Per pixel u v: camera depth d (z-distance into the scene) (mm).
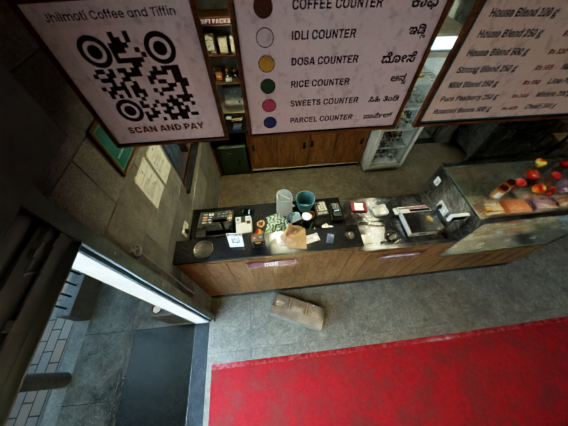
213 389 2136
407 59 742
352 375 2196
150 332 2415
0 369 563
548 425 1963
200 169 2644
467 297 2611
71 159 905
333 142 3401
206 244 1770
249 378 2186
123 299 2613
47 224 733
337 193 3506
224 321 2480
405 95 849
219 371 2218
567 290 2644
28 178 461
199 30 616
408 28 668
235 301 2601
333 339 2378
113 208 1124
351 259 2028
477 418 2001
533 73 824
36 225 717
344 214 2260
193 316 2144
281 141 3256
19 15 546
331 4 604
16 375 595
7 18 697
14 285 632
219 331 2424
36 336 649
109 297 2625
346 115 894
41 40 594
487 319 2475
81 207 931
